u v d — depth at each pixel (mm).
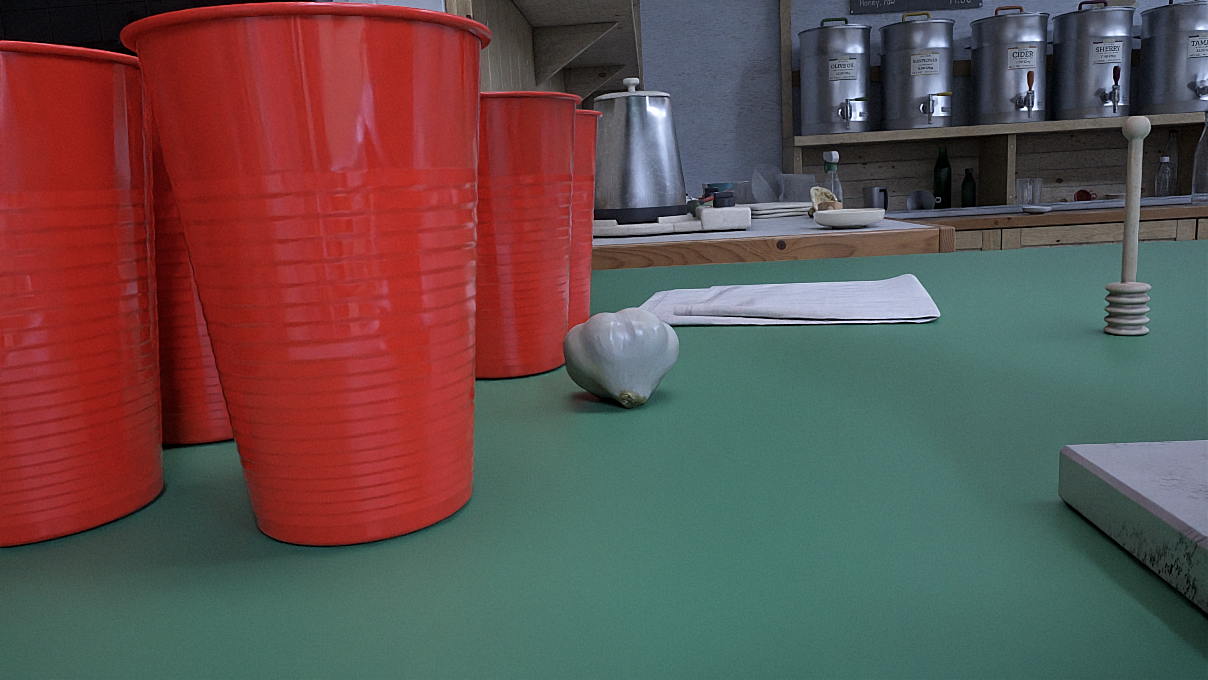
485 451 307
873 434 301
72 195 233
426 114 213
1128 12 2995
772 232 1153
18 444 234
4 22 3464
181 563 225
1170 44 3019
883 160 3373
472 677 165
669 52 3362
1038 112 3065
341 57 198
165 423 332
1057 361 395
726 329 528
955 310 549
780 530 224
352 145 203
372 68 202
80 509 247
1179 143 3309
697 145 3419
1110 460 216
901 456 277
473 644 177
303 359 213
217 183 205
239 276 210
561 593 197
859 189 3397
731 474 269
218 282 214
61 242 232
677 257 1087
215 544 237
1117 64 3009
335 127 201
